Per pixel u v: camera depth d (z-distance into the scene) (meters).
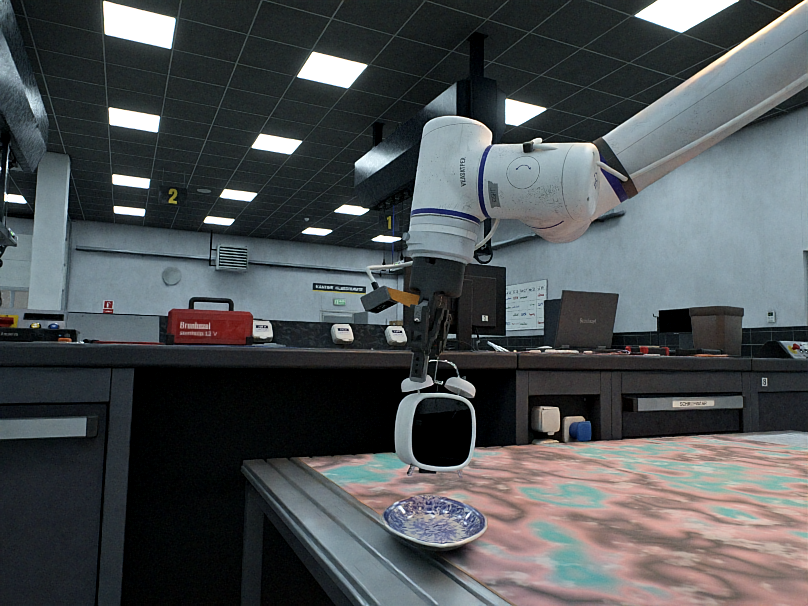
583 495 1.031
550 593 0.600
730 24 5.092
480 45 5.323
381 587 0.610
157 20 5.176
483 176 0.772
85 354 1.246
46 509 1.217
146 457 1.872
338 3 4.889
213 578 1.932
